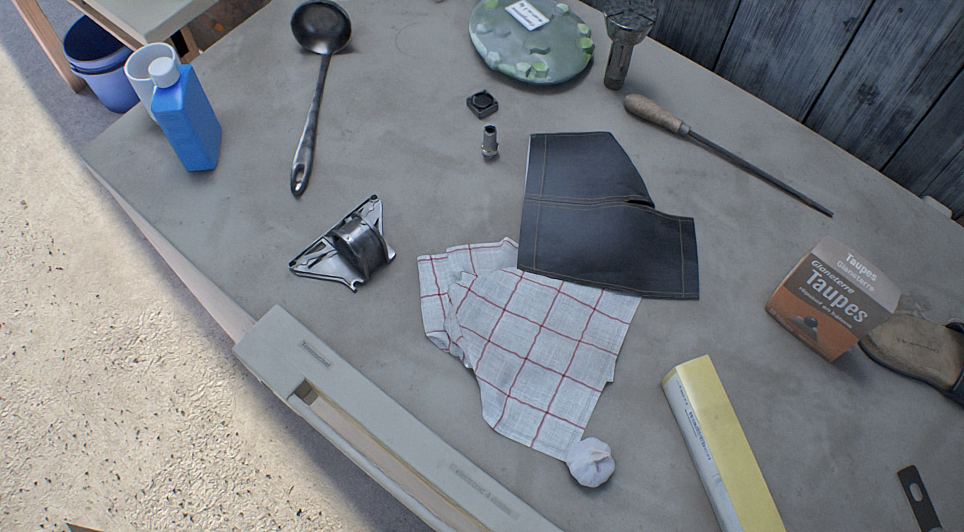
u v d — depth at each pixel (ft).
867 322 2.203
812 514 2.235
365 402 2.400
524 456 2.348
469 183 2.910
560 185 2.892
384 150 2.992
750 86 3.513
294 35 3.190
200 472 4.975
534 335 2.533
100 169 2.940
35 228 6.037
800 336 2.544
